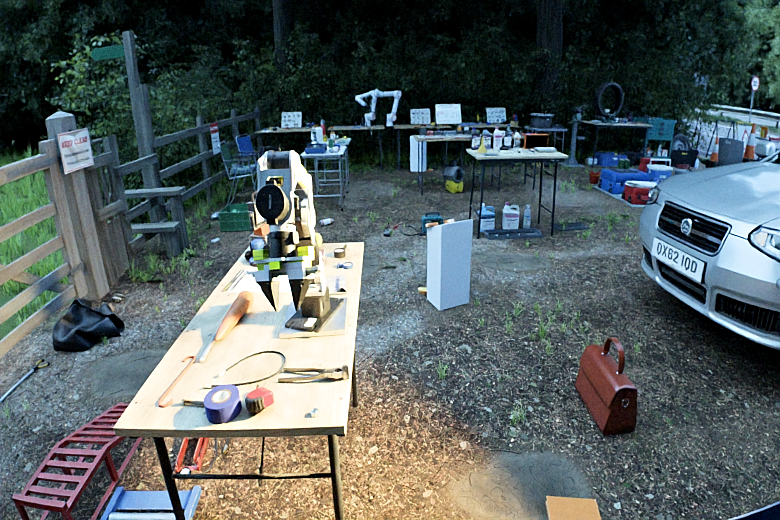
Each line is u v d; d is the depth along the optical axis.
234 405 0.971
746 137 9.634
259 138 8.912
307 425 0.958
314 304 1.331
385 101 9.562
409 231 5.019
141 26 11.223
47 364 2.578
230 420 0.968
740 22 10.681
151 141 4.497
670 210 2.756
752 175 2.668
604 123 8.365
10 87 10.996
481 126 8.248
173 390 1.065
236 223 5.099
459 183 6.673
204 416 0.980
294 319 1.340
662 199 2.874
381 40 11.825
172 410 0.996
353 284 1.636
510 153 4.610
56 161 2.986
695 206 2.532
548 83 9.227
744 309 2.153
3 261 4.235
